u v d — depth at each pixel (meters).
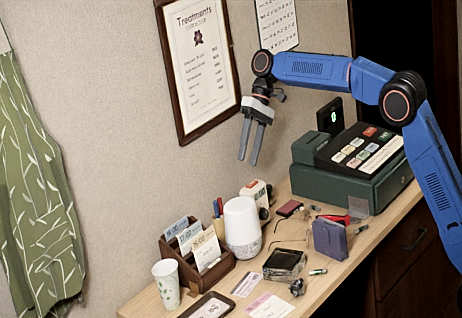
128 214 1.964
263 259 2.051
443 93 3.617
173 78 2.011
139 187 1.983
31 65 1.669
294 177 2.335
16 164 1.574
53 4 1.695
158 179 2.036
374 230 2.070
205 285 1.949
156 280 1.884
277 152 2.463
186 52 2.044
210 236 1.998
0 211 1.586
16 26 1.626
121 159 1.919
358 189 2.144
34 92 1.685
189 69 2.062
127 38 1.883
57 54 1.721
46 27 1.688
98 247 1.896
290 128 2.504
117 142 1.901
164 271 1.939
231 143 2.266
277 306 1.831
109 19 1.829
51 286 1.702
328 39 2.619
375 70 1.960
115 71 1.866
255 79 2.181
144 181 1.995
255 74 2.169
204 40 2.095
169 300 1.899
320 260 1.986
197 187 2.168
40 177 1.630
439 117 3.685
